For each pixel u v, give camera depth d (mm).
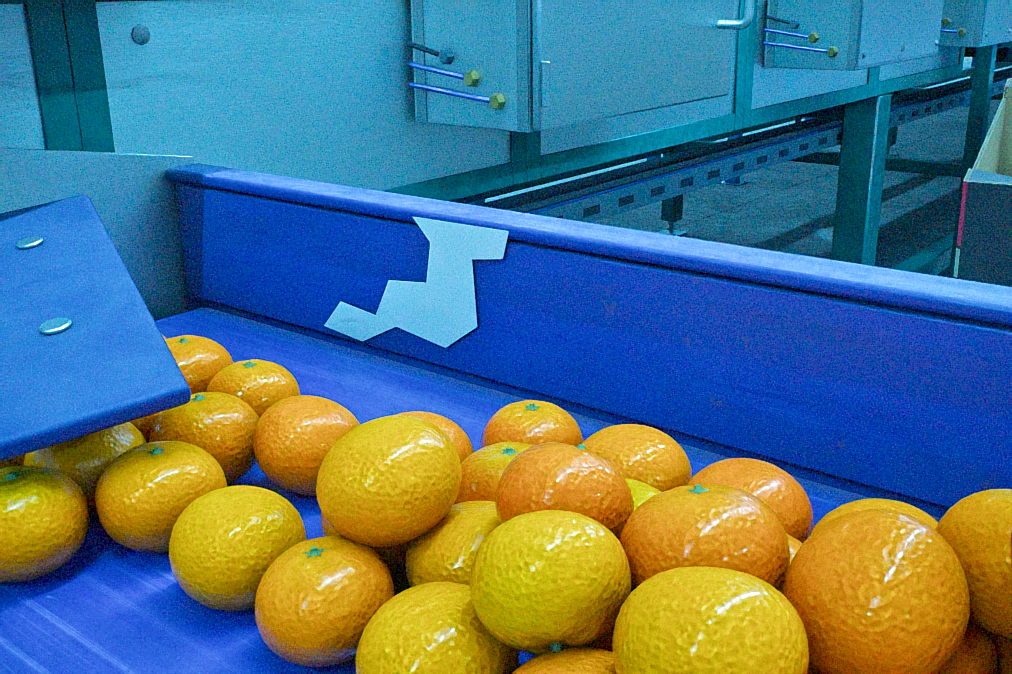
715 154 2091
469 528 409
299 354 743
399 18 1142
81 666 405
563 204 1646
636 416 610
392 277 711
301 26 1041
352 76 1105
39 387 477
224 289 839
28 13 826
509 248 639
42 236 665
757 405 557
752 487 442
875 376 511
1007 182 1306
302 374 705
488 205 1626
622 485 390
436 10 1119
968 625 351
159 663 406
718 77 1348
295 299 784
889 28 1808
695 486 363
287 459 509
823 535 335
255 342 770
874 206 2400
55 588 458
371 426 416
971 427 488
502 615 330
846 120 2354
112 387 470
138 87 915
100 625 431
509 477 390
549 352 640
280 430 512
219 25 967
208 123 978
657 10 1205
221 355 631
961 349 482
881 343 505
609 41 1142
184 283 885
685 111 1661
